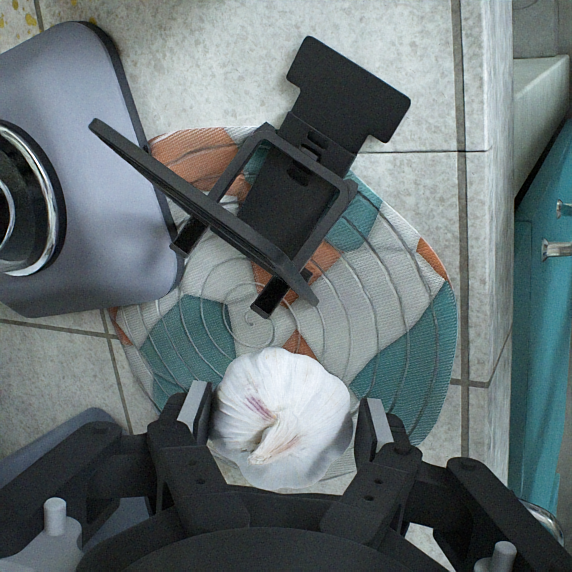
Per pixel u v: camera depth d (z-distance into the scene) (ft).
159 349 1.159
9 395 1.448
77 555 0.458
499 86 0.840
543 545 0.486
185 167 0.987
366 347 0.966
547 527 1.504
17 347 1.364
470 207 0.828
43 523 0.478
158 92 0.968
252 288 1.017
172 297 1.098
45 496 0.483
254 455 0.674
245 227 0.562
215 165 0.962
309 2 0.817
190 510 0.447
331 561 0.318
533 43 2.870
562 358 2.878
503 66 0.859
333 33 0.820
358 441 0.744
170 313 1.114
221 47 0.895
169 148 0.986
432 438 0.987
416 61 0.788
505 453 1.140
